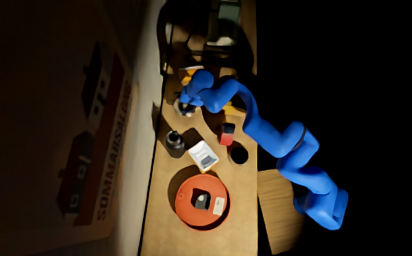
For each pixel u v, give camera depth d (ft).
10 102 0.833
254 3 4.774
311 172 2.742
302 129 2.558
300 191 4.124
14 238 0.907
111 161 1.872
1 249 0.848
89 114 1.433
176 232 3.260
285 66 7.471
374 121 7.002
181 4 4.647
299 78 7.351
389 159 6.624
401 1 8.212
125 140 2.187
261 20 8.046
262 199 4.071
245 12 4.679
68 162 1.244
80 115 1.327
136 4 2.165
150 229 3.253
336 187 2.996
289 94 7.136
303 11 8.302
